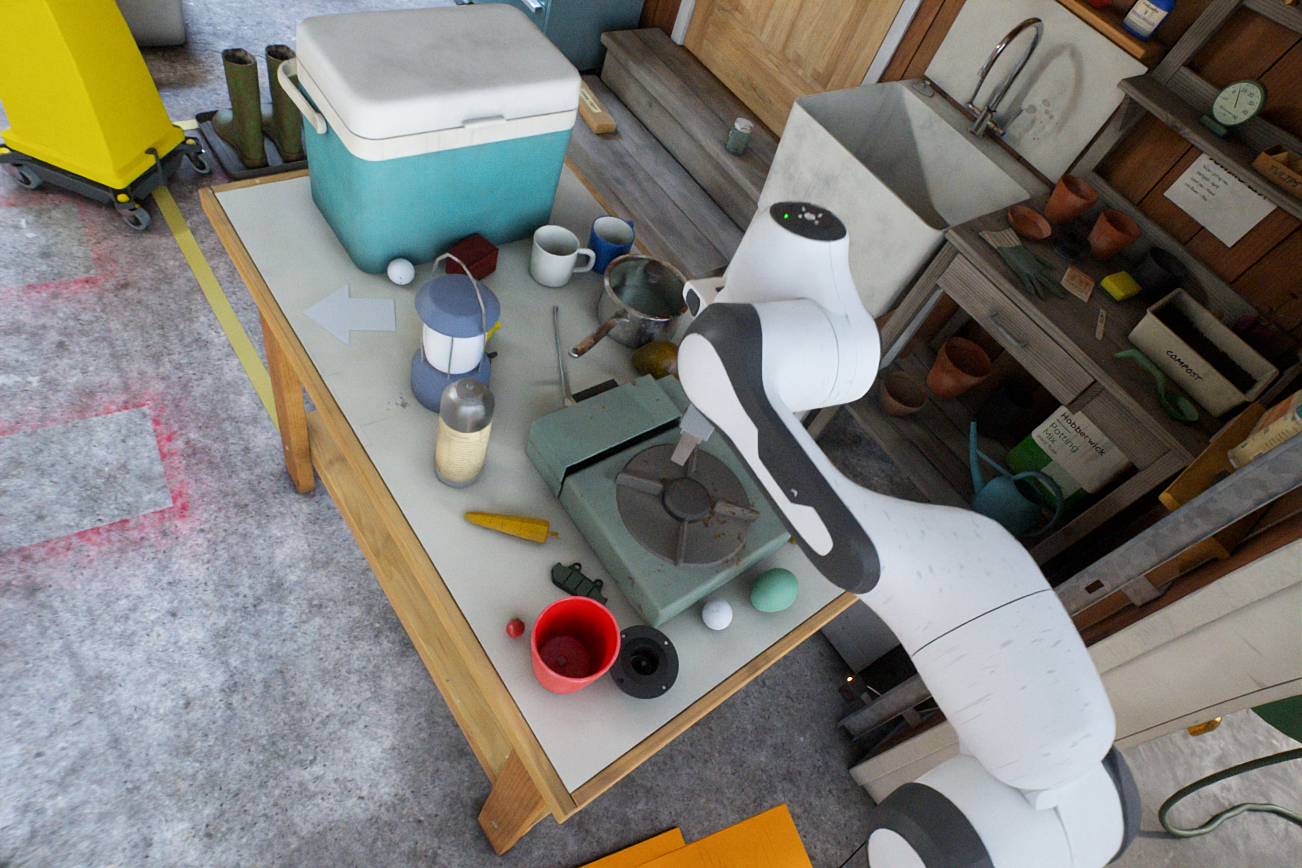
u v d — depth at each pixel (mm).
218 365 2070
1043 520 2299
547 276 1368
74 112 2045
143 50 2712
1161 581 1305
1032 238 1923
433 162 1173
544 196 1384
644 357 1289
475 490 1108
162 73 2672
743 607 1122
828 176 2049
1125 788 541
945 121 2239
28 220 2163
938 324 2637
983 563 518
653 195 2769
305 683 1679
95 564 1692
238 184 1320
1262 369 1763
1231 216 1874
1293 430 1166
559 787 911
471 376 1127
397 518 1049
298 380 1600
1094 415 1773
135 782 1486
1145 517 2196
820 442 2544
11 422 1821
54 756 1478
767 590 1091
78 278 2100
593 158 2797
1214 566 1139
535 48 1244
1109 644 1225
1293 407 1242
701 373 604
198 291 2188
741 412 587
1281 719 1636
